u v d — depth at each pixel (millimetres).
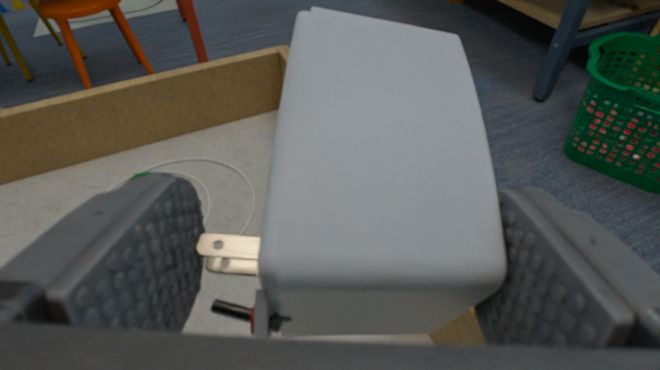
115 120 508
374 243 78
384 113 94
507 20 2040
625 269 59
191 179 498
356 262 76
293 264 74
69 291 52
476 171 89
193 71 509
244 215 453
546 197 81
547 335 65
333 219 79
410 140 91
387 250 78
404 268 77
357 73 101
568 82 1592
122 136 527
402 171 86
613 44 1238
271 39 1948
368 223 79
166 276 83
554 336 64
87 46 1963
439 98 100
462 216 83
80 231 63
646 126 1034
